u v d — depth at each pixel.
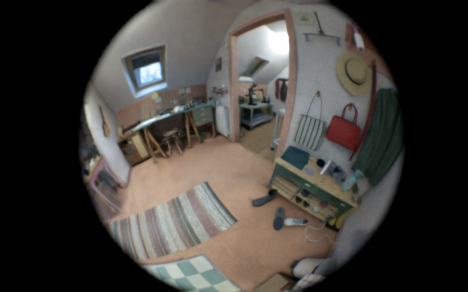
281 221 0.591
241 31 0.732
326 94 0.496
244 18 0.524
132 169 0.965
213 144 1.858
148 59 0.606
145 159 1.259
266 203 0.837
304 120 0.702
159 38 0.367
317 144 0.660
